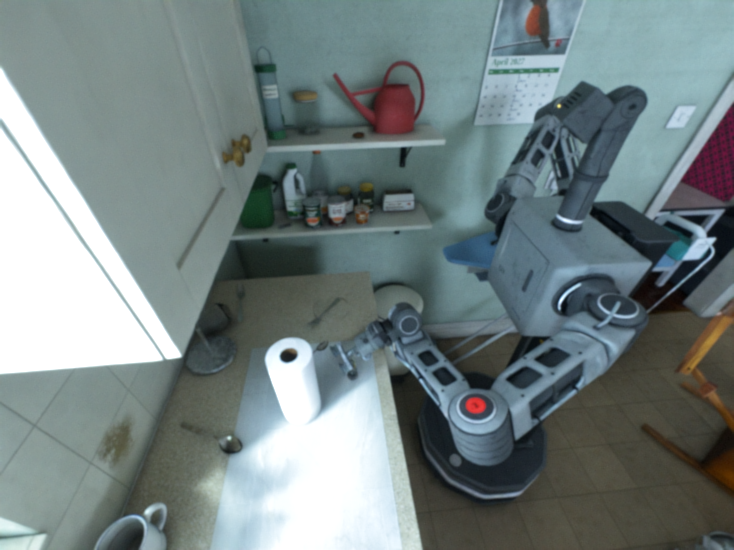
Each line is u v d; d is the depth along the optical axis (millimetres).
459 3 1033
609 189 1539
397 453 736
